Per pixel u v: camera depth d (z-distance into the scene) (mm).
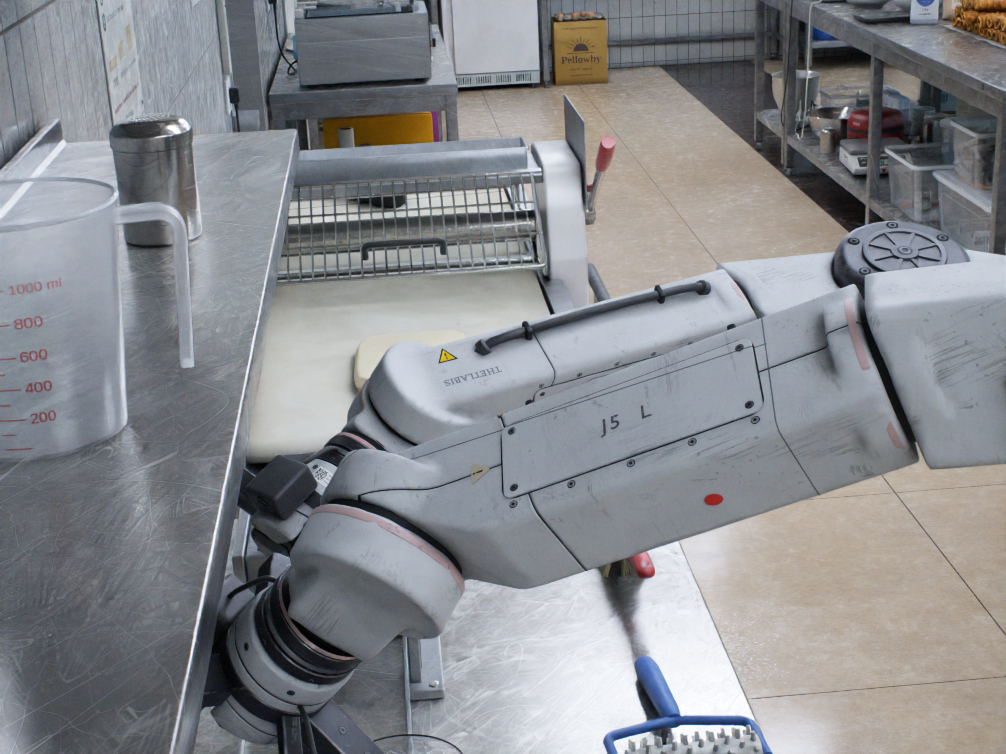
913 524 3890
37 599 744
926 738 3021
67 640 706
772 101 9171
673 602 1734
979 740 3007
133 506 839
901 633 3397
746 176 7439
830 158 6831
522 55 9858
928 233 1219
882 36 5821
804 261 1222
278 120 5287
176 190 1332
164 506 837
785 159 7384
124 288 1228
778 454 694
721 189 7221
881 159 6488
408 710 1395
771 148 7987
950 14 6109
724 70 10251
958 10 5869
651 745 1476
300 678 817
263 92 5165
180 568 768
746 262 1222
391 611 775
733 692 1556
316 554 756
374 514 757
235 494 895
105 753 619
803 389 687
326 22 5217
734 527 3920
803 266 1217
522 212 3049
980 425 674
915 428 679
